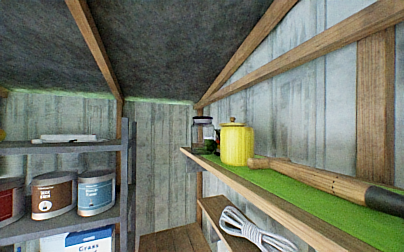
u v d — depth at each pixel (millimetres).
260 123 594
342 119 339
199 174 1238
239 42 652
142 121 1109
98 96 1025
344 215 151
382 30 253
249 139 352
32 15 474
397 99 265
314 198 188
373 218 146
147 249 934
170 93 1066
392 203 138
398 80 264
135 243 1091
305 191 210
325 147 374
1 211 564
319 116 397
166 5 477
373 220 143
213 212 618
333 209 162
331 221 141
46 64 689
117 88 846
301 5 435
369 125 267
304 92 424
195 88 1024
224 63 785
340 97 343
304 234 137
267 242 418
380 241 116
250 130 356
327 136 368
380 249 108
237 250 425
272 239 391
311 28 411
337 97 349
